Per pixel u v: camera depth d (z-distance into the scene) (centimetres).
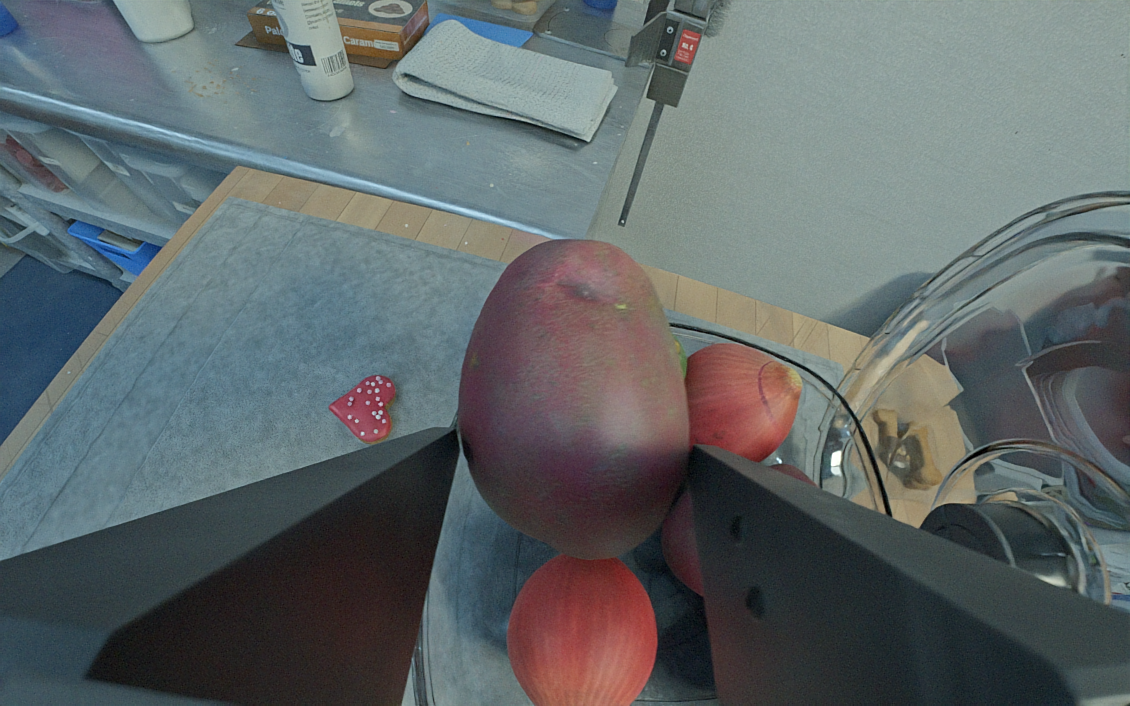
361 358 28.0
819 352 34.6
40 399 23.3
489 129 43.0
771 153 82.9
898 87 65.1
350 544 5.6
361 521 6.0
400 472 7.6
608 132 45.7
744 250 106.9
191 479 22.9
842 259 99.5
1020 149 66.1
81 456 22.2
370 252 31.8
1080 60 53.3
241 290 28.8
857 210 87.3
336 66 39.4
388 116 41.8
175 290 27.9
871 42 61.1
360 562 6.0
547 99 42.9
